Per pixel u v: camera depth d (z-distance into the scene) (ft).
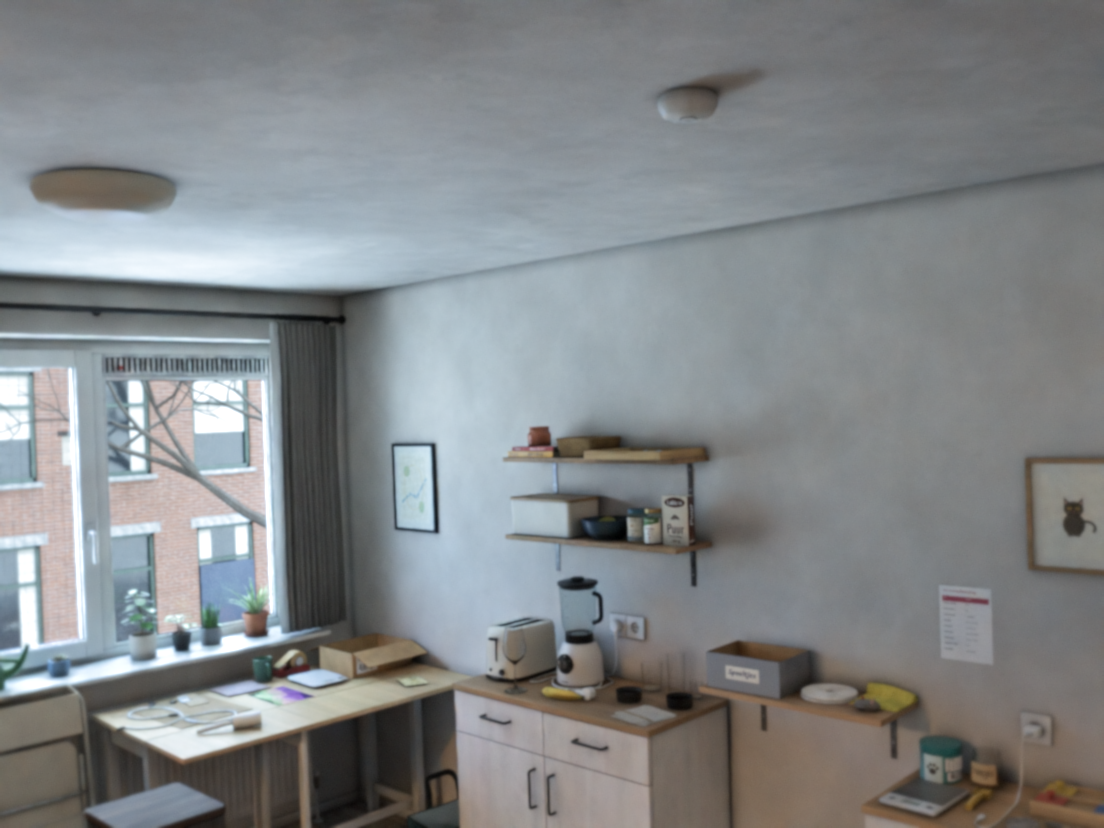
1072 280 8.679
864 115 6.828
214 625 14.714
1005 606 9.143
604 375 12.399
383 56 5.391
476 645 14.144
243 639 14.936
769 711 10.896
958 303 9.378
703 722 10.908
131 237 10.347
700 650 11.508
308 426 15.373
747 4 4.846
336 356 15.823
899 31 5.257
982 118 6.972
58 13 4.618
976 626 9.327
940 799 8.634
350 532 16.156
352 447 16.058
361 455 15.897
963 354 9.359
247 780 14.324
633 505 12.135
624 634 12.233
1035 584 8.956
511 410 13.540
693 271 11.447
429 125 6.735
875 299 9.948
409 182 8.384
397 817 15.365
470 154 7.541
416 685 13.727
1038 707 8.955
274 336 14.970
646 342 11.938
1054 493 8.793
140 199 7.710
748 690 10.224
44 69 5.344
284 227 10.151
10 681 12.795
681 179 8.629
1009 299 9.055
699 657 11.520
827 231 10.287
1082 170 8.595
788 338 10.631
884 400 9.910
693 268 11.446
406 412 15.089
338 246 11.419
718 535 11.303
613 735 10.550
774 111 6.675
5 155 7.006
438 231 10.712
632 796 10.391
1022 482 9.017
